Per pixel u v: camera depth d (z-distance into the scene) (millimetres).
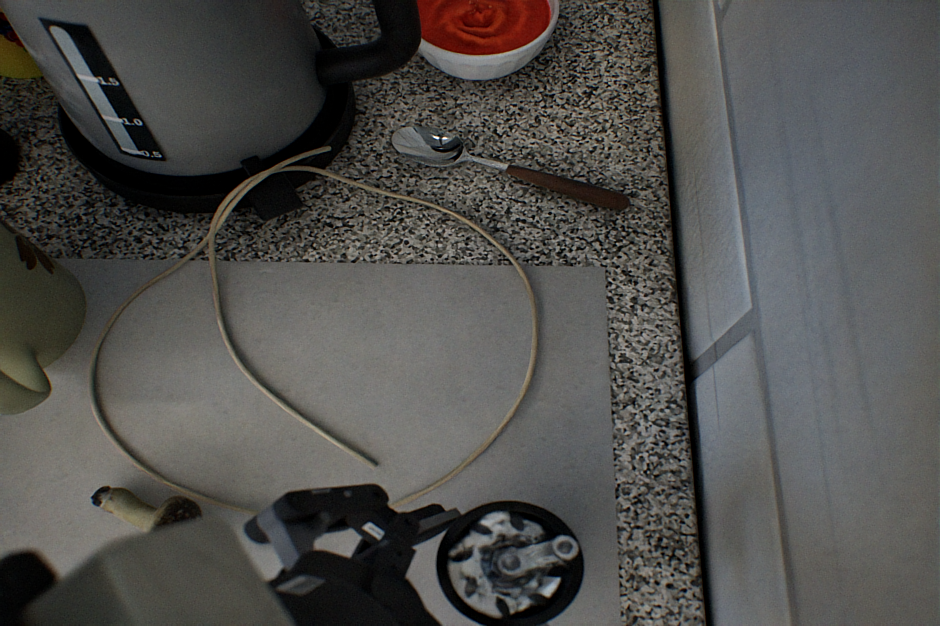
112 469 444
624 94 548
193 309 483
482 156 528
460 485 440
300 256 499
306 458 446
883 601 250
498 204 513
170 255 499
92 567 169
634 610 416
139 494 438
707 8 464
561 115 541
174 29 381
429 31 530
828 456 291
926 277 230
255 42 418
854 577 269
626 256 498
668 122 554
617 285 490
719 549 415
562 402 459
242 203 504
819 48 307
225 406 458
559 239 503
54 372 467
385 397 460
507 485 440
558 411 457
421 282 489
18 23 389
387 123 539
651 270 494
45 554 426
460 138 534
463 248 501
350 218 510
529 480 441
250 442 450
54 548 427
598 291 487
